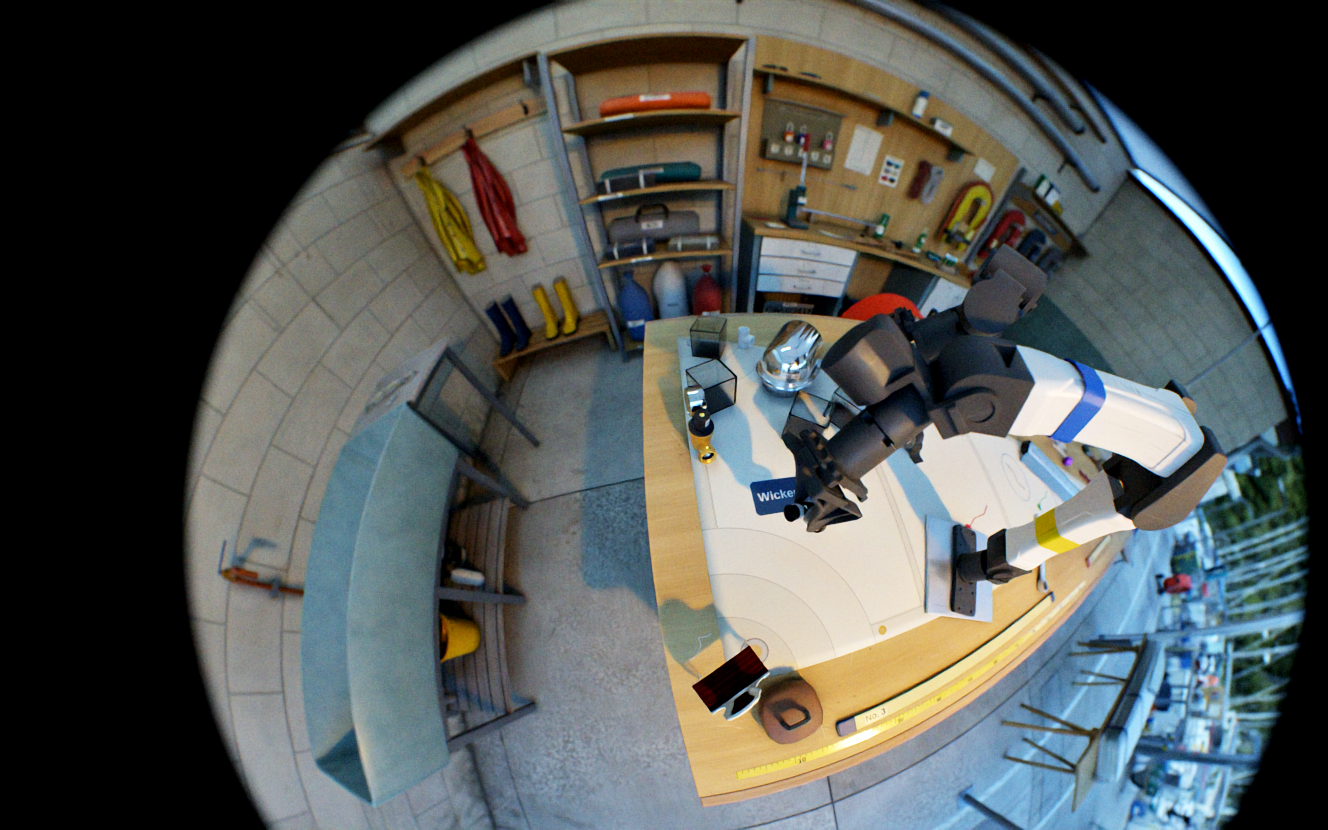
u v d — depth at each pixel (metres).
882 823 0.837
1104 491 0.136
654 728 0.951
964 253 1.179
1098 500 0.144
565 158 0.348
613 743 0.904
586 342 1.648
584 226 0.680
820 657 0.377
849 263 1.104
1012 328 1.815
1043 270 1.056
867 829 0.826
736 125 0.494
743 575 0.407
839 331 0.656
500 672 0.786
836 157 0.666
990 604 0.419
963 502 0.499
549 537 1.163
